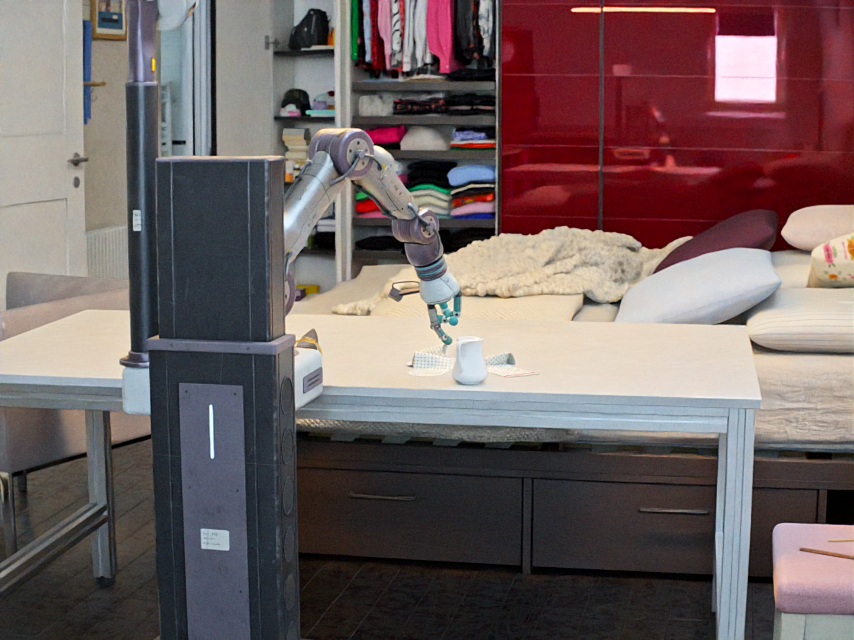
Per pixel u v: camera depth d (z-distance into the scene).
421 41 7.330
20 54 5.268
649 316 4.111
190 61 7.691
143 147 2.390
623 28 7.039
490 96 7.496
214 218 2.326
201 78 7.694
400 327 3.632
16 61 5.249
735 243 4.770
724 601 2.870
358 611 3.806
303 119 7.549
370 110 7.462
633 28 7.030
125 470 5.216
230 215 2.320
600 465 4.020
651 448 4.585
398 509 4.149
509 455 4.063
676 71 7.023
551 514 4.070
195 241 2.338
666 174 7.106
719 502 3.680
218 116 7.246
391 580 4.053
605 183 7.167
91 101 6.133
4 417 3.935
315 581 4.040
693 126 7.048
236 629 2.406
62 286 4.612
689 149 7.068
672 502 4.003
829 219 4.929
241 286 2.333
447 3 7.279
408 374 3.034
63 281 4.635
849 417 3.915
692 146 7.063
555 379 2.981
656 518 4.017
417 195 7.472
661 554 4.030
